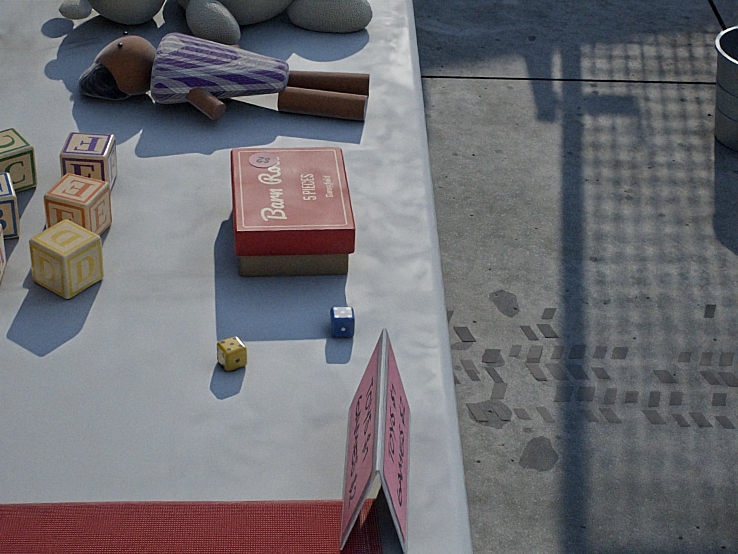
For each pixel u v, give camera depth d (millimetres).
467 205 2647
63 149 1238
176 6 1561
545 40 3198
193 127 1356
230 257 1190
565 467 2097
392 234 1226
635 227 2610
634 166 2781
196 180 1282
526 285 2454
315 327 1119
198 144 1332
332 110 1366
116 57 1363
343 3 1507
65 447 1000
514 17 3286
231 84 1358
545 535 1986
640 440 2150
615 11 3332
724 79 2780
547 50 3160
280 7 1516
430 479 988
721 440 2157
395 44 1509
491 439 2139
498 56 3128
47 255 1121
